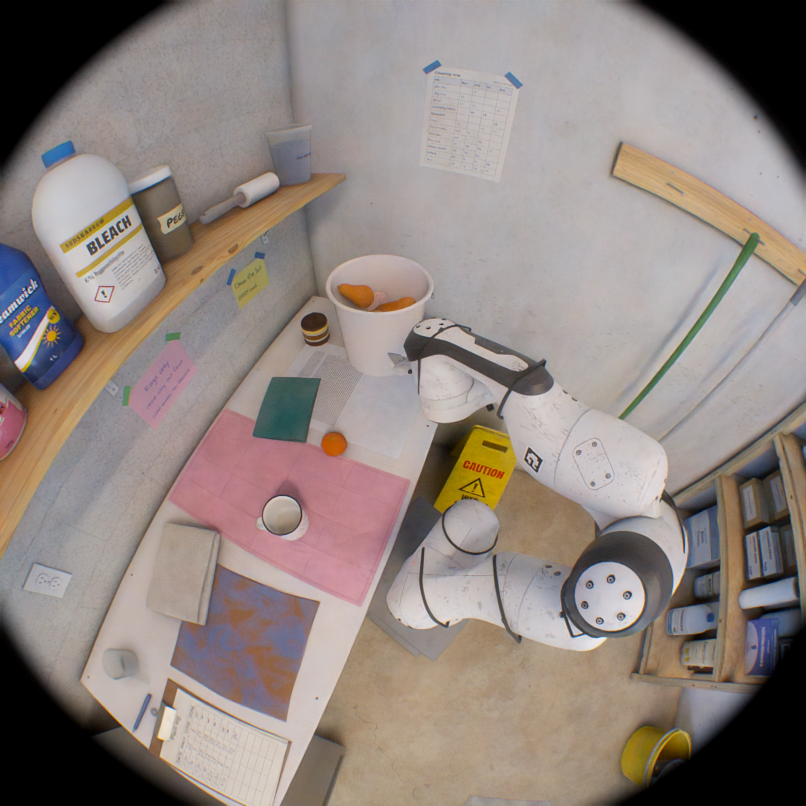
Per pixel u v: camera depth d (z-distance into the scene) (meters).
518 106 0.512
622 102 0.401
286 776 0.331
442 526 0.505
